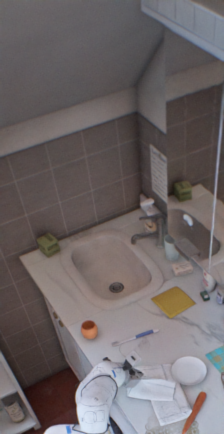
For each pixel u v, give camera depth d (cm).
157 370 155.8
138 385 152.6
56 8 104.4
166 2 100.4
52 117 161.4
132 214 208.4
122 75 155.0
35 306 220.9
